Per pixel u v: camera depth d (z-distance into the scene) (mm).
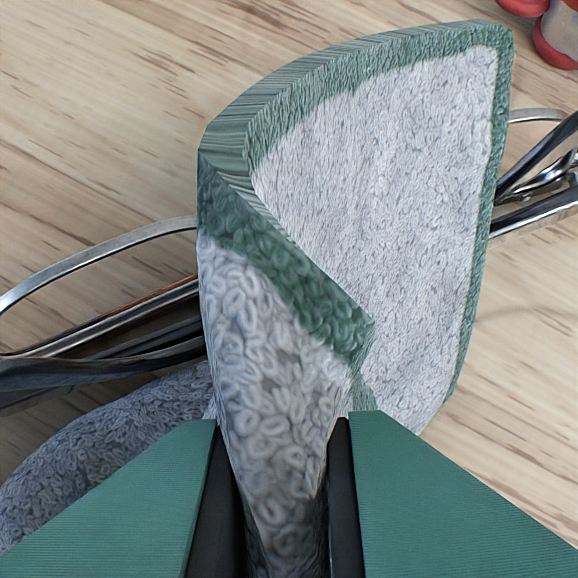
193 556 63
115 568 60
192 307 200
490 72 152
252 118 84
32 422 194
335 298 74
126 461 174
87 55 222
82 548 63
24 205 210
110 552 62
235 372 74
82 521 67
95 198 209
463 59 147
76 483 170
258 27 221
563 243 199
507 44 152
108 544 63
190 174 210
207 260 76
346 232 129
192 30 222
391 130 135
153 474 75
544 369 191
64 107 217
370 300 146
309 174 104
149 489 72
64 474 171
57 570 60
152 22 223
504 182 174
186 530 65
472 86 151
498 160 162
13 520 165
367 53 120
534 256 199
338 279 133
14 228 208
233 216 75
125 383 196
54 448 176
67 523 67
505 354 192
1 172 213
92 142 214
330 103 109
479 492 66
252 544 75
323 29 220
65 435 178
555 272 197
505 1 201
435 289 163
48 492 168
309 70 100
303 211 104
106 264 204
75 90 219
